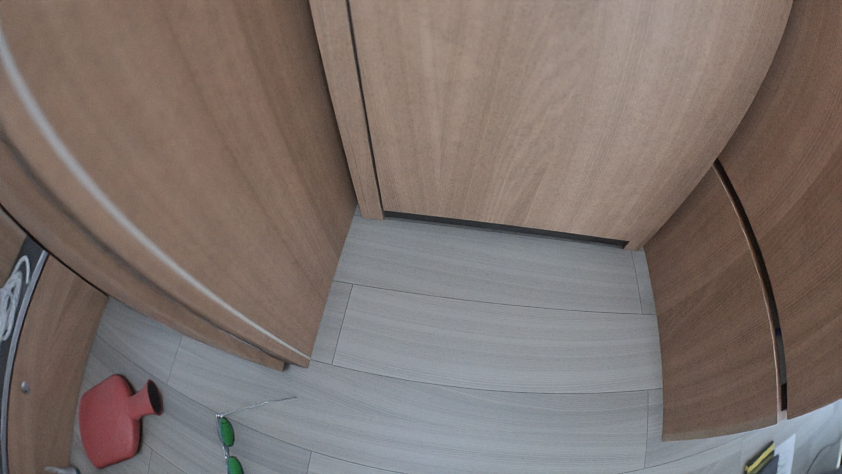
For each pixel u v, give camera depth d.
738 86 0.198
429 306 0.522
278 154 0.326
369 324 0.508
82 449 0.293
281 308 0.372
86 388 0.390
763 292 0.207
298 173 0.381
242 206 0.274
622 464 0.329
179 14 0.139
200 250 0.220
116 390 0.372
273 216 0.335
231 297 0.268
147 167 0.154
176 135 0.175
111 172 0.124
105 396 0.358
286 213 0.365
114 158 0.125
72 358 0.381
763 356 0.179
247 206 0.283
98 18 0.077
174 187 0.183
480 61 0.304
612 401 0.397
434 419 0.416
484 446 0.385
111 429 0.318
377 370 0.464
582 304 0.503
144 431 0.367
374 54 0.318
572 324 0.484
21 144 0.054
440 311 0.516
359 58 0.325
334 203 0.522
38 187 0.081
